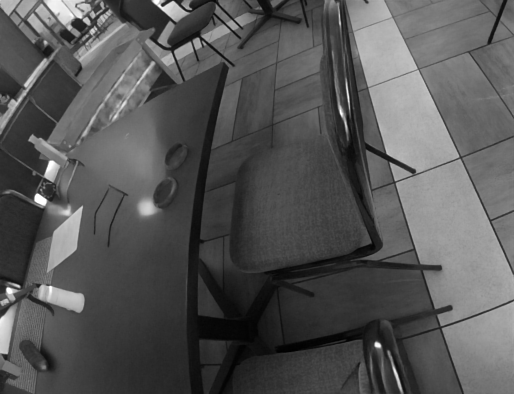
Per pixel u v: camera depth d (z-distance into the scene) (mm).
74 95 2463
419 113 1436
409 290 939
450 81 1524
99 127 943
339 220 678
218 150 1585
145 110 711
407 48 1768
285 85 1814
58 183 573
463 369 732
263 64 2041
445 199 1135
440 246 1021
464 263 962
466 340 792
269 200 744
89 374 236
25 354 210
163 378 252
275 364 477
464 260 969
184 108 653
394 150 1333
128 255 402
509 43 1612
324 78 372
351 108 332
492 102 1382
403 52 1752
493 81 1462
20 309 314
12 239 481
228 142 1609
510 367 704
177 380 252
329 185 744
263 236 680
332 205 705
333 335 564
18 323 286
